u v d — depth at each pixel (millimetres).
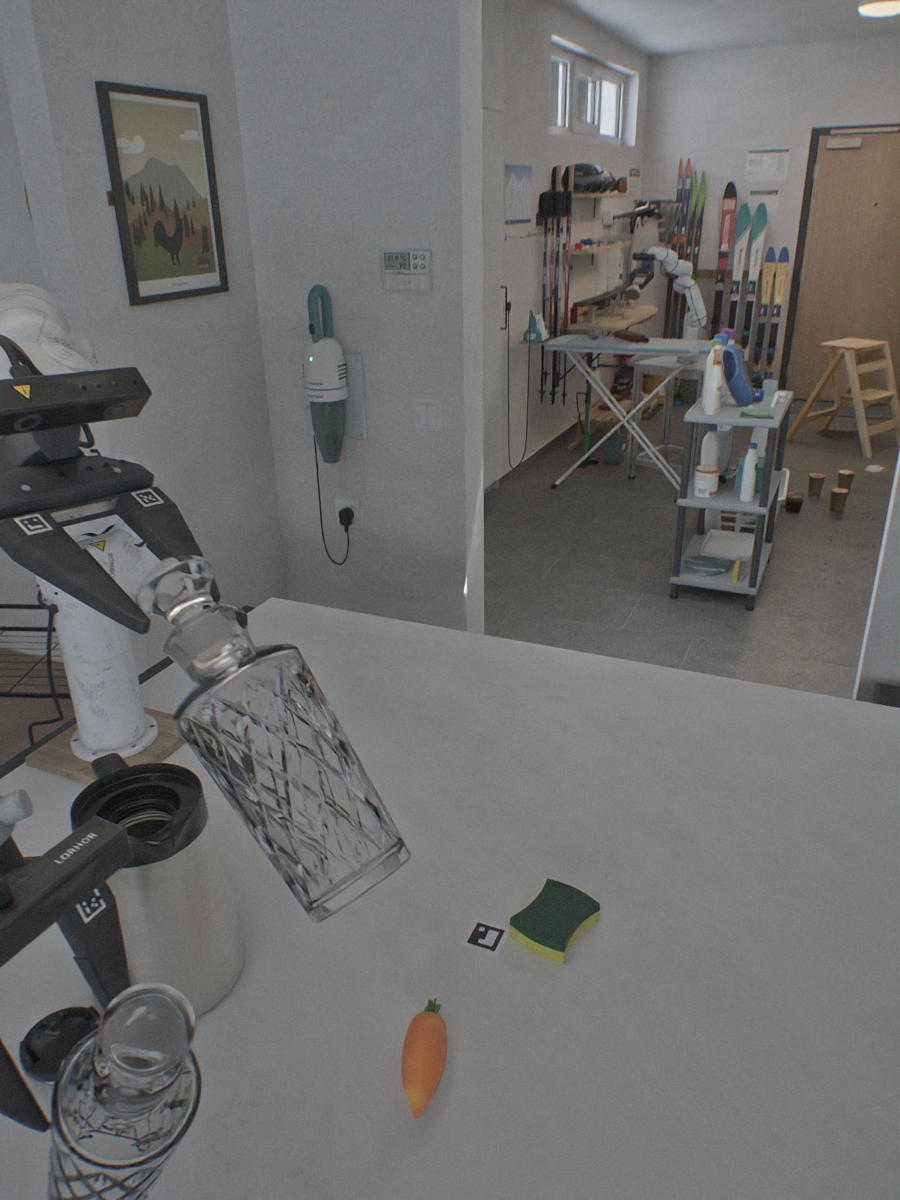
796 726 1371
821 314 7145
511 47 4575
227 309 2265
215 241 2176
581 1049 859
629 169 6941
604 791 1231
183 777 919
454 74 1944
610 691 1480
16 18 1656
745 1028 877
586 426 5740
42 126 1723
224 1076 841
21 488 618
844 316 7082
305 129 2134
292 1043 872
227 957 919
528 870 1090
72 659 1246
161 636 2227
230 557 2434
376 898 1052
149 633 2185
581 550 4406
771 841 1129
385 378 2299
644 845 1127
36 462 646
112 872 566
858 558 4232
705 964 951
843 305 7056
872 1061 841
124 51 1846
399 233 2135
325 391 2249
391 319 2229
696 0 5004
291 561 2665
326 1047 867
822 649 3402
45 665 3349
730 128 6931
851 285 6980
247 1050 866
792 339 7303
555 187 5390
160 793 913
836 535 4521
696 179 7107
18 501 609
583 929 992
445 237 2091
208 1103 816
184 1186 747
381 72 2008
